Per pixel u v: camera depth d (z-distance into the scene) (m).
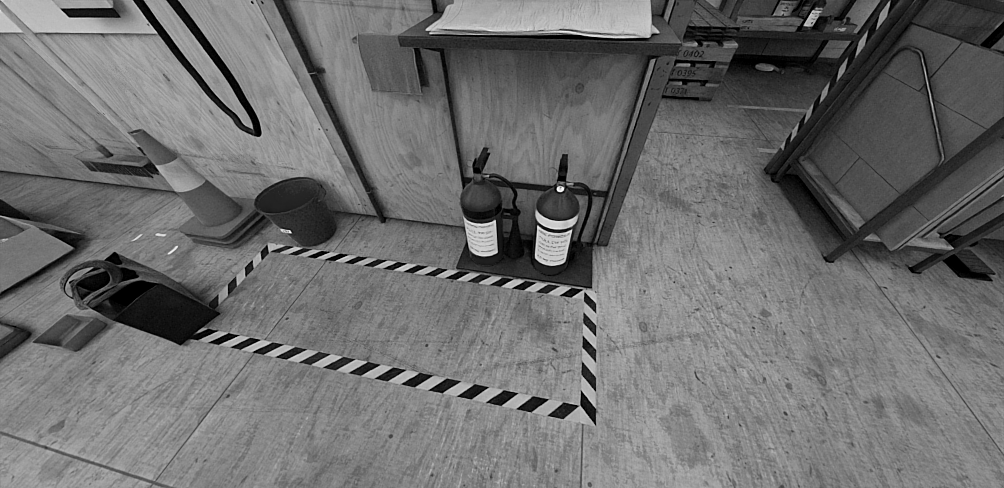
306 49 0.952
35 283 1.311
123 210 1.642
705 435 0.866
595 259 1.319
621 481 0.801
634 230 1.434
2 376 1.034
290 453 0.862
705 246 1.355
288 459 0.853
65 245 1.388
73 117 1.413
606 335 1.080
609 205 1.188
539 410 0.921
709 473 0.807
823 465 0.811
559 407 0.925
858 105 1.283
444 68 0.895
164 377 1.018
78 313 1.200
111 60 1.126
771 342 1.046
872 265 1.260
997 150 0.838
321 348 1.074
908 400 0.911
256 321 1.155
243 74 1.064
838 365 0.987
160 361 1.057
